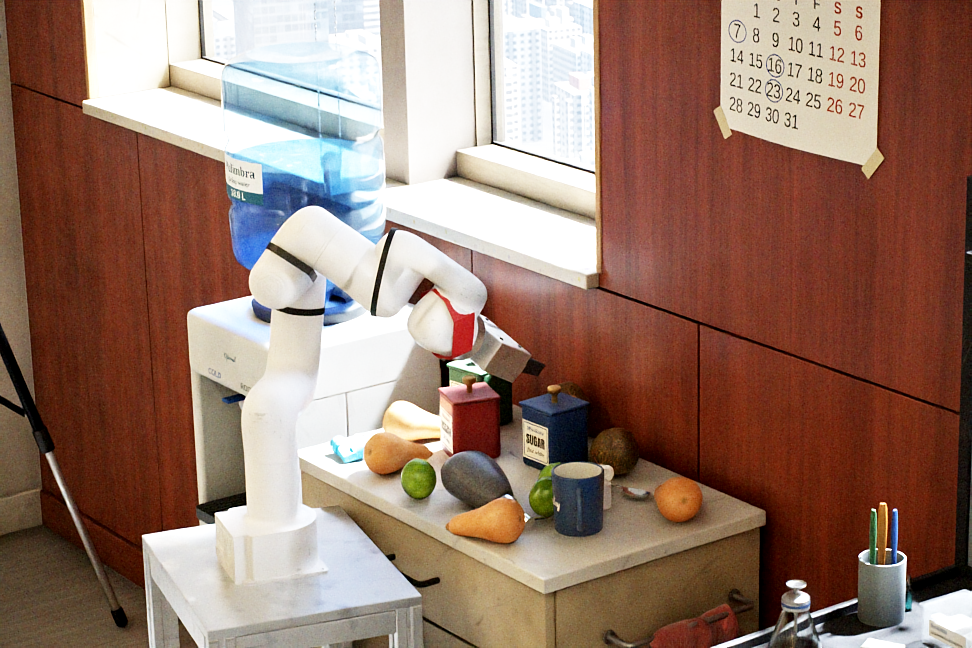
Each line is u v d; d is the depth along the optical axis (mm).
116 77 5566
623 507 3923
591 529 3810
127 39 5560
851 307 3692
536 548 3776
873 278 3643
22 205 5933
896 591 3361
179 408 5479
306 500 4205
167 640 4030
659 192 4002
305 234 3668
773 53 3719
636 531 3829
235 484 4611
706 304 3961
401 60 4686
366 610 3726
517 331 4391
